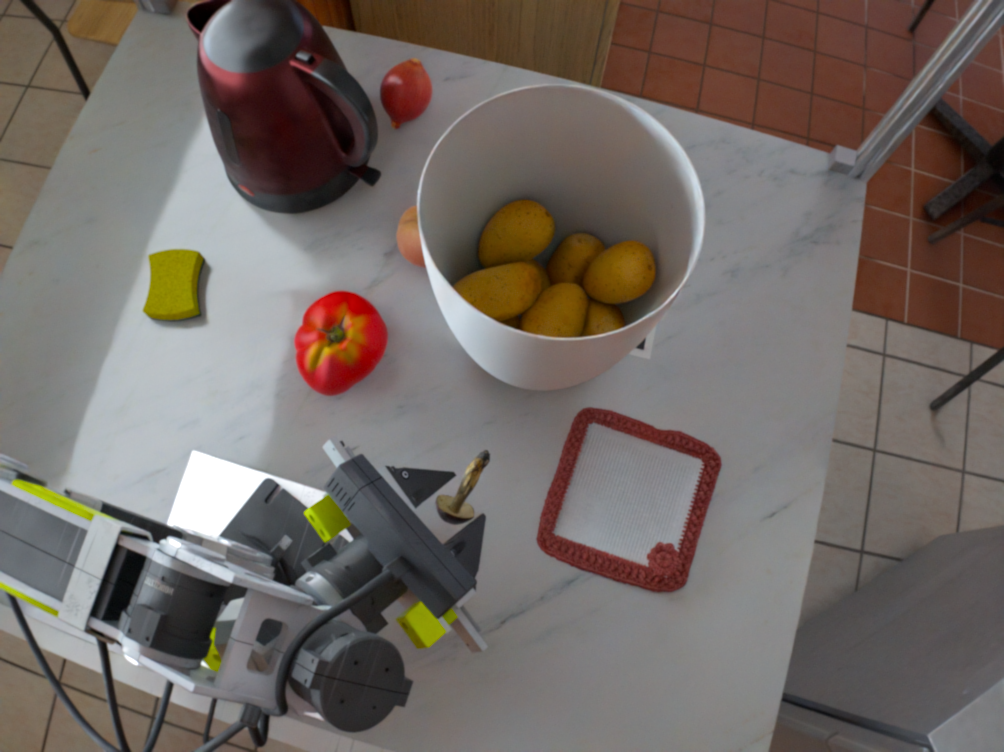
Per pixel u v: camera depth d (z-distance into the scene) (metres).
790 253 0.983
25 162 1.947
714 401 0.927
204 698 0.825
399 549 0.516
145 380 0.921
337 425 0.911
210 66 0.777
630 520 0.885
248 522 0.850
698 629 0.855
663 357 0.941
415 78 0.962
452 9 1.314
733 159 1.019
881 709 0.966
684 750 0.818
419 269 0.966
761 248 0.984
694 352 0.944
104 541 0.466
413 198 0.993
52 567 0.465
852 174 1.007
